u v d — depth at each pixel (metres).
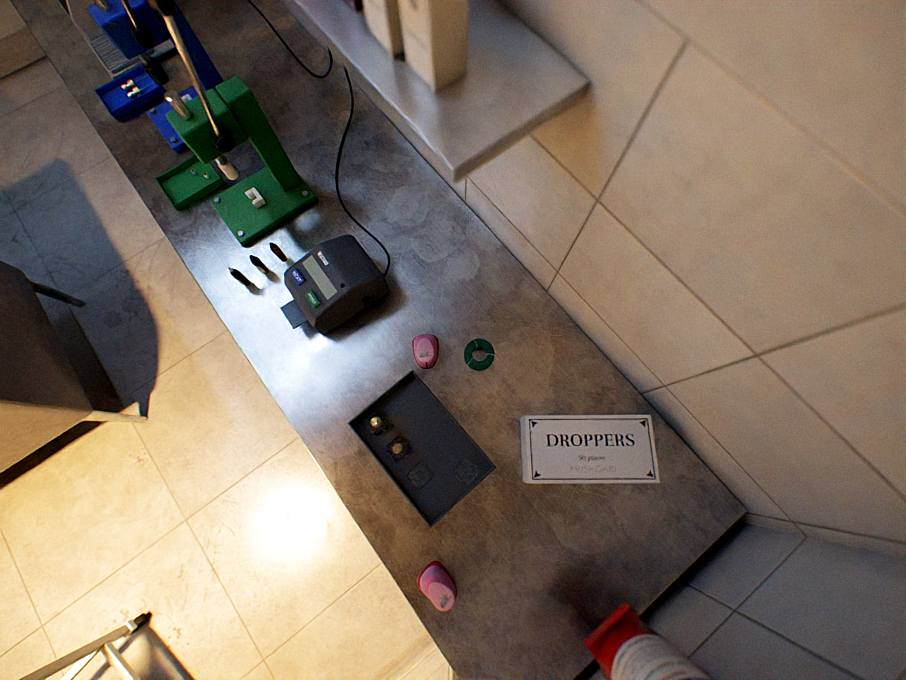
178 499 1.682
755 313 0.508
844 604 0.562
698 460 0.845
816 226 0.388
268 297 0.956
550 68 0.497
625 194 0.563
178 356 1.850
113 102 1.116
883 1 0.269
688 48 0.383
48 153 2.166
